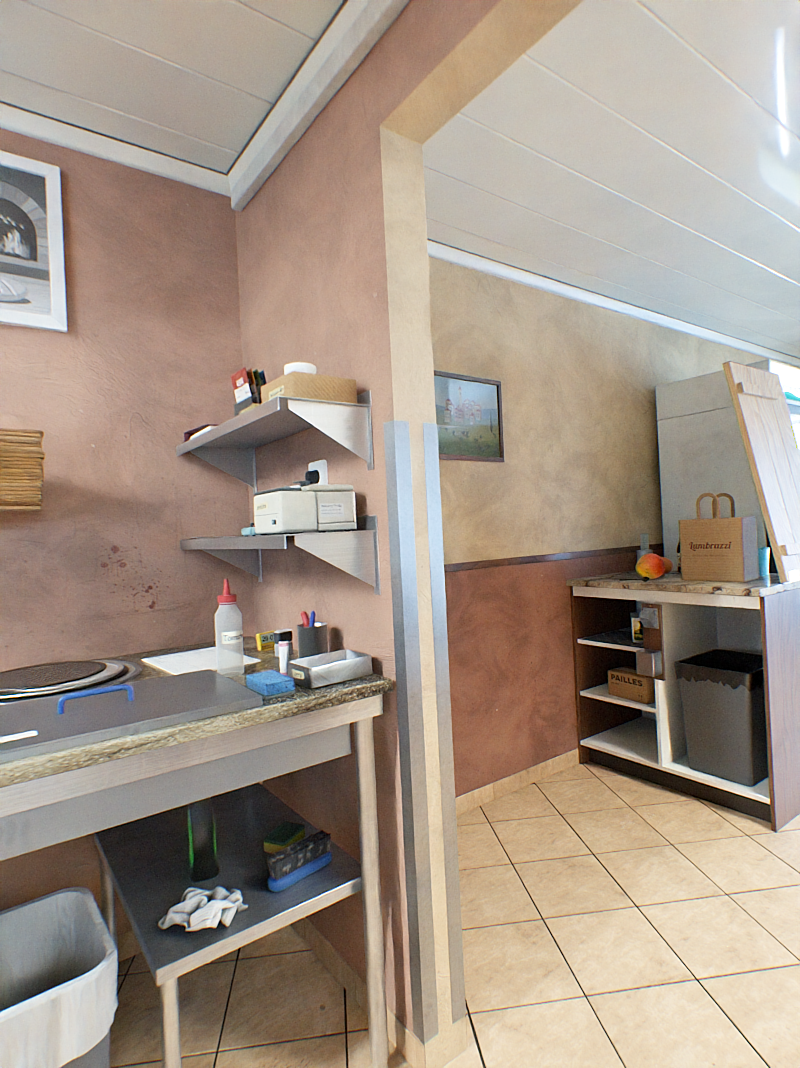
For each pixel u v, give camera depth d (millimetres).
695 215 2356
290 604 1761
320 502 1326
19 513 1605
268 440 1788
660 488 3482
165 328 1847
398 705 1328
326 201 1504
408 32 1213
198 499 1890
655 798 2546
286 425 1559
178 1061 1101
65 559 1666
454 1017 1348
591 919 1794
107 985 1008
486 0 1035
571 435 3010
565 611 2935
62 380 1676
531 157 1931
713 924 1746
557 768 2856
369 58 1328
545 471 2883
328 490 1345
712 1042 1356
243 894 1291
